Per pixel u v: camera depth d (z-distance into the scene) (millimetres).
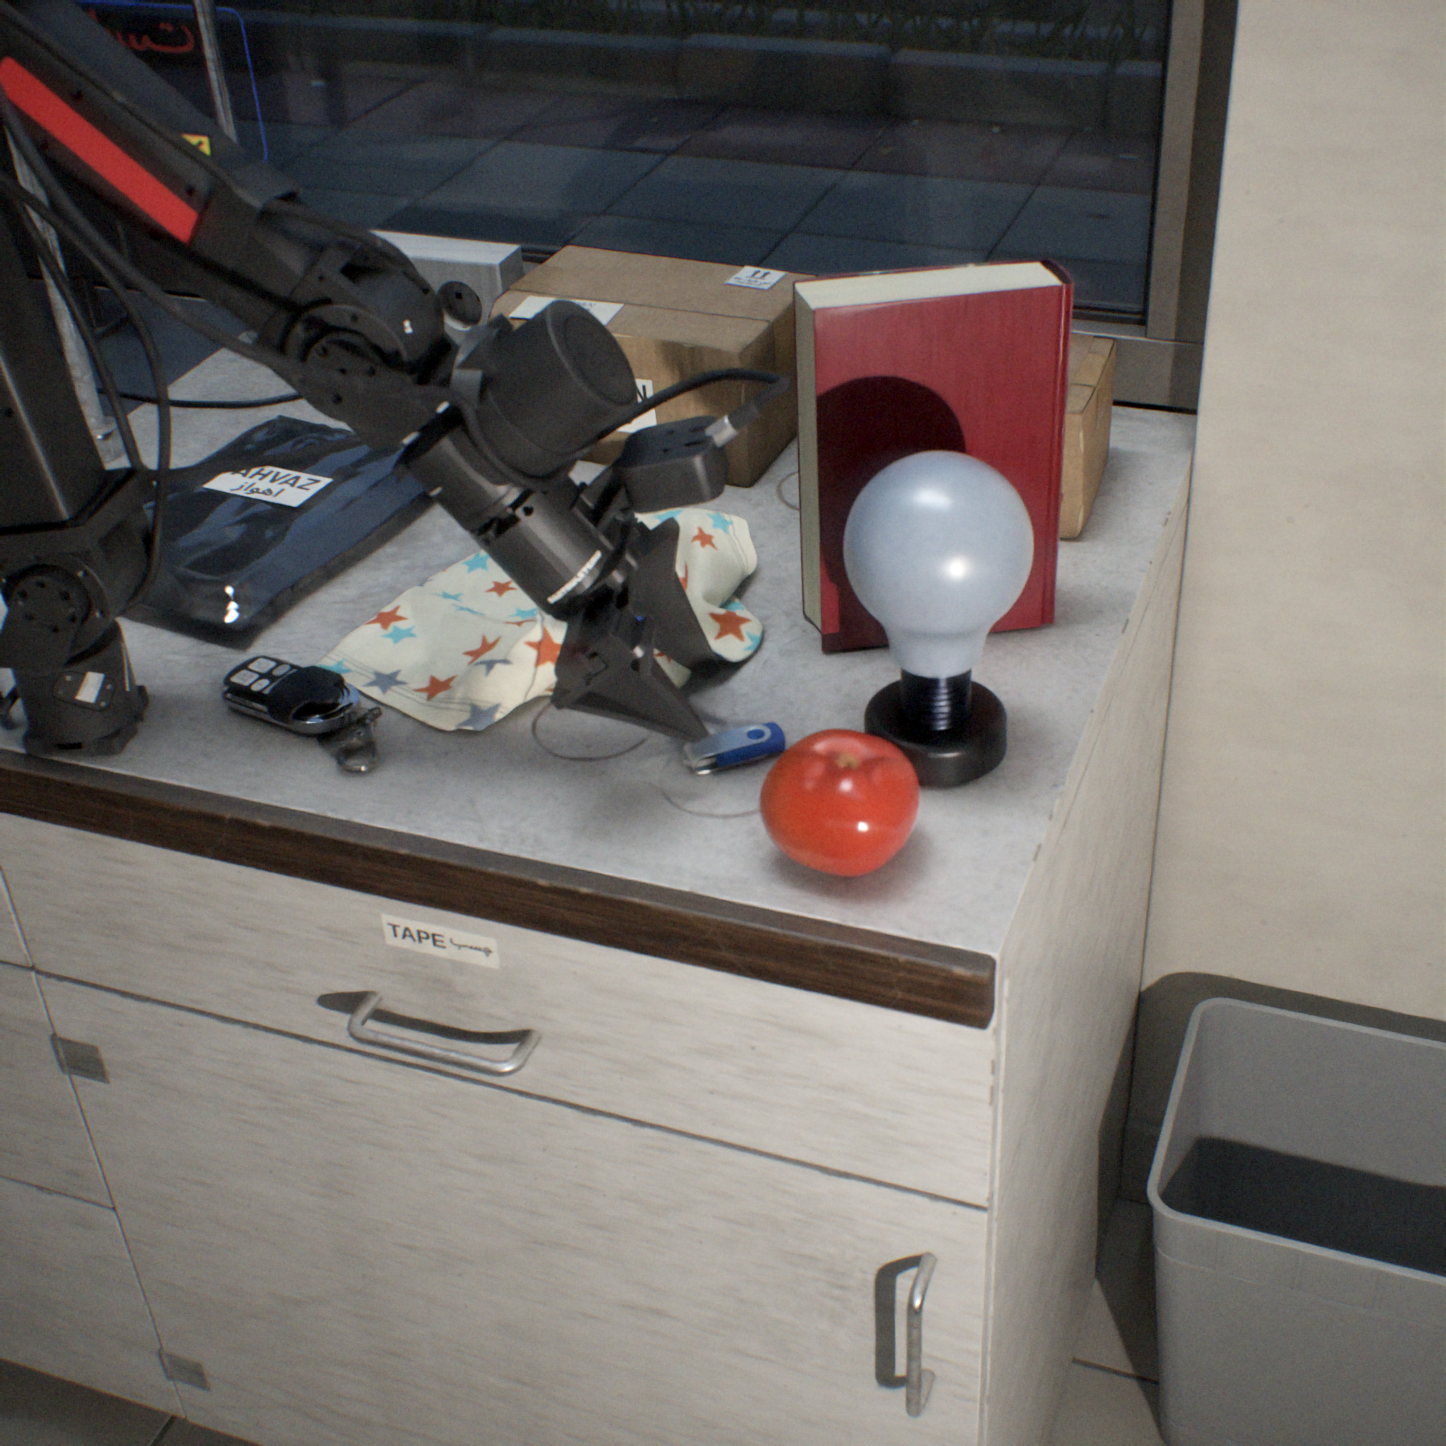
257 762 1045
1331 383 1231
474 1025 1066
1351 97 1131
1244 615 1345
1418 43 1102
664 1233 1108
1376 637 1319
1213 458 1288
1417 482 1247
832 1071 985
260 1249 1273
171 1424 1543
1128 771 1249
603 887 946
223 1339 1357
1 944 1183
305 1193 1217
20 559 982
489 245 1467
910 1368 1041
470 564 1206
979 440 1047
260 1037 1141
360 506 1226
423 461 918
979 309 1004
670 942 943
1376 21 1103
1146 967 1553
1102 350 1228
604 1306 1170
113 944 1142
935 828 974
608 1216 1118
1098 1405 1522
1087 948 1201
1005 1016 943
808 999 962
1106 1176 1573
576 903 951
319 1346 1315
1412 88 1116
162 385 1006
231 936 1098
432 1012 1072
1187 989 1551
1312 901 1460
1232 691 1382
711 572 1137
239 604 1141
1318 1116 1483
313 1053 1131
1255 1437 1426
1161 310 1317
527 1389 1253
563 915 959
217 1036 1156
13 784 1057
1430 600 1289
